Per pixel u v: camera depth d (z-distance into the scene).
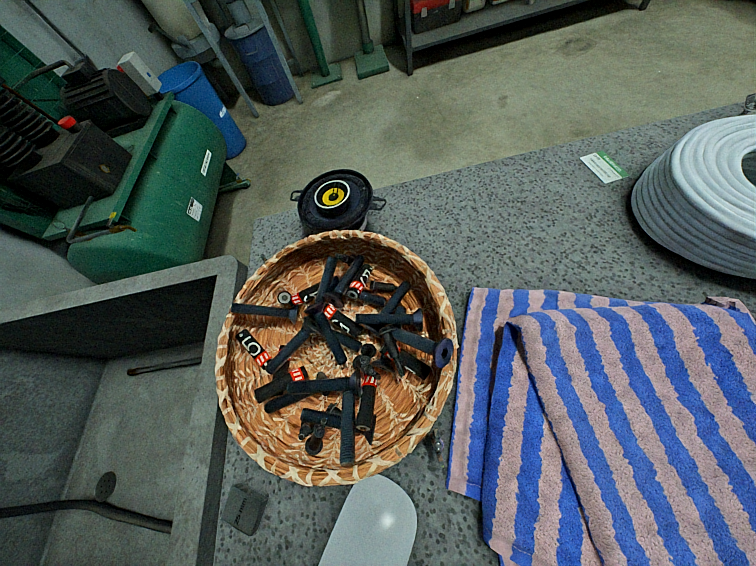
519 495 0.166
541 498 0.161
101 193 0.911
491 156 1.478
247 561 0.196
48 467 0.546
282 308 0.255
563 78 1.653
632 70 1.561
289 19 2.071
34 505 0.457
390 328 0.208
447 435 0.206
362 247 0.279
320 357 0.247
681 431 0.156
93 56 1.335
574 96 1.560
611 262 0.240
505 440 0.182
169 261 1.029
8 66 0.899
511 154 1.454
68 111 1.069
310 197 0.292
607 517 0.145
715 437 0.151
